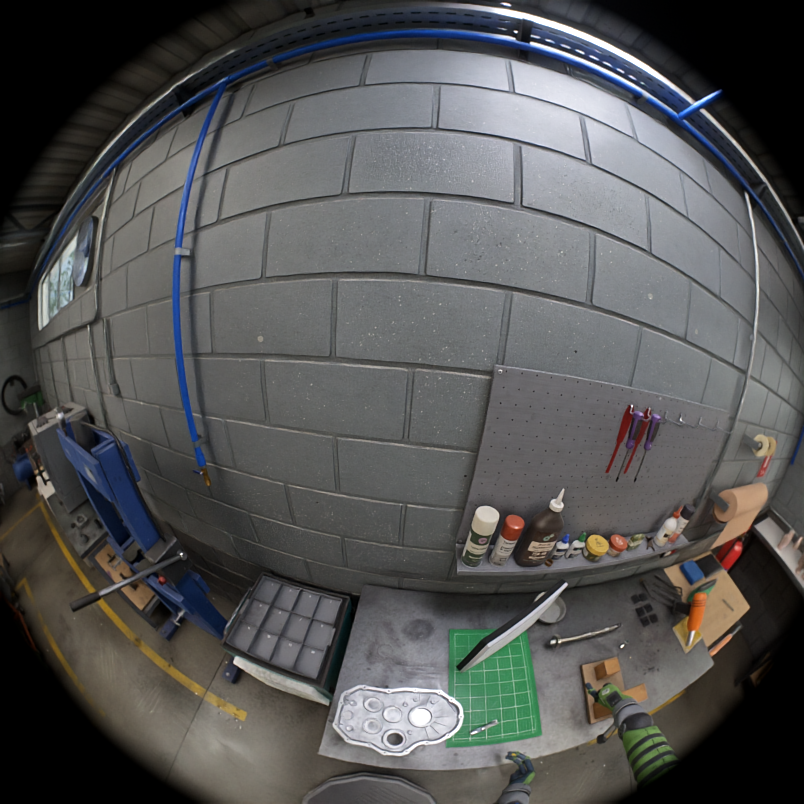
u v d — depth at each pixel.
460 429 0.624
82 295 0.583
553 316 0.507
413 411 0.621
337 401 0.633
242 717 0.525
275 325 0.580
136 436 0.821
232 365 0.630
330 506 0.760
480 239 0.469
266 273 0.534
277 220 0.484
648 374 0.512
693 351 0.458
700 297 0.396
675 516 0.564
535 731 0.286
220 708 0.518
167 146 0.345
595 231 0.418
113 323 0.625
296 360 0.610
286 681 0.534
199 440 0.704
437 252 0.490
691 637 0.315
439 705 0.368
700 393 0.493
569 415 0.560
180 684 0.528
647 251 0.402
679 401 0.499
